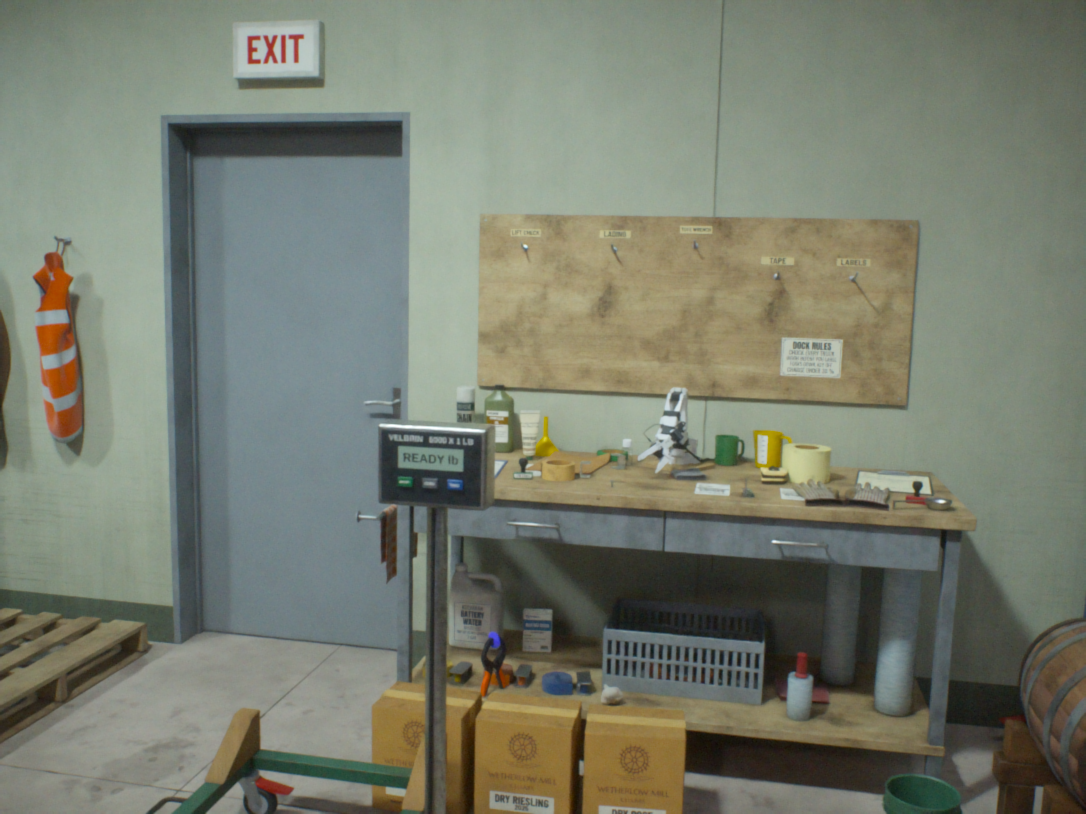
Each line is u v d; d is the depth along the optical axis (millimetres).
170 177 3815
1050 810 2064
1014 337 3288
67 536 4093
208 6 3688
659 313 3489
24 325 4009
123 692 3576
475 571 3762
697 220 3424
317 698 3574
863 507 2790
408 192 3628
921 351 3351
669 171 3439
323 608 4080
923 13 3218
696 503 2849
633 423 3574
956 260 3294
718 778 3066
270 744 3214
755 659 3399
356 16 3584
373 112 3617
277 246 3921
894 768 3152
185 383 3995
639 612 3460
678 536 2892
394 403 3849
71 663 3512
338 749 3194
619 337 3527
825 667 3261
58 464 4059
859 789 3015
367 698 3586
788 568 3531
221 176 3930
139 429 3965
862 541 2791
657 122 3426
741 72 3351
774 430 3480
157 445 3958
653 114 3425
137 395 3948
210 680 3705
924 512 2752
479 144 3555
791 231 3368
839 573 3198
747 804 2915
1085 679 2107
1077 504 3315
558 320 3562
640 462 3408
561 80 3471
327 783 2977
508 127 3528
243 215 3933
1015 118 3204
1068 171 3193
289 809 2825
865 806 2917
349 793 2923
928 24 3219
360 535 4007
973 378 3330
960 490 3383
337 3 3591
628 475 3176
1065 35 3145
